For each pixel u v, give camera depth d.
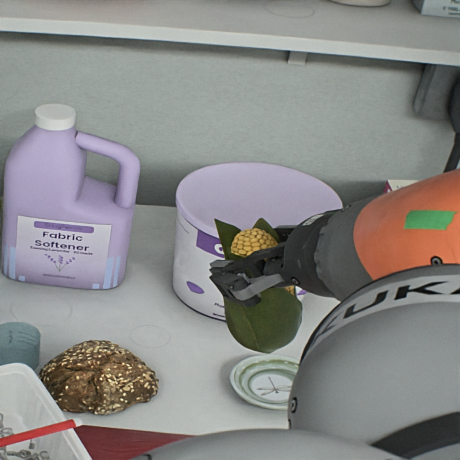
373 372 0.463
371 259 0.693
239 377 1.293
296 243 0.827
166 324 1.378
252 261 0.895
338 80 1.546
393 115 1.589
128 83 1.557
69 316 1.376
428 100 1.519
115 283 1.417
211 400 1.278
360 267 0.712
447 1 1.236
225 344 1.357
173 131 1.618
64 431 1.112
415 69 1.529
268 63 1.528
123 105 1.585
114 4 1.199
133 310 1.394
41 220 1.337
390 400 0.453
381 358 0.465
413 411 0.446
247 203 1.326
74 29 1.164
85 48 1.514
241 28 1.174
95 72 1.544
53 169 1.284
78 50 1.517
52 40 1.505
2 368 1.171
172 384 1.295
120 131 1.619
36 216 1.334
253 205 1.324
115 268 1.395
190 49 1.513
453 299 0.487
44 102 1.582
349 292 0.749
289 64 1.528
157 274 1.454
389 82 1.547
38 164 1.282
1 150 1.647
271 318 0.976
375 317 0.492
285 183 1.367
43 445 1.168
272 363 1.316
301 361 0.564
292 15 1.213
